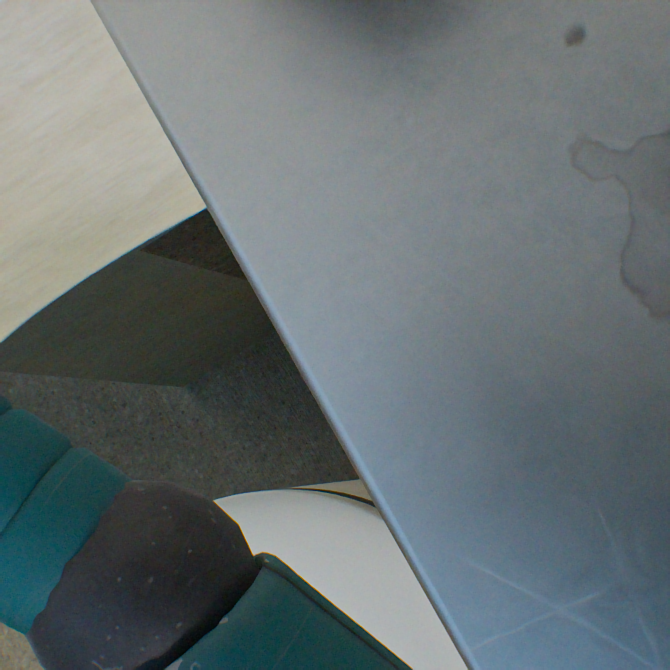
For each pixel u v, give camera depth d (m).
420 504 0.324
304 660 0.132
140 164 0.796
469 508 0.320
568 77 0.321
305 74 0.340
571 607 0.312
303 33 0.341
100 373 1.124
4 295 0.877
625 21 0.318
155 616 0.130
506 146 0.324
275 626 0.133
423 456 0.325
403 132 0.332
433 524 0.323
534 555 0.315
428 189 0.329
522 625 0.315
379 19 0.335
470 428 0.322
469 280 0.324
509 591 0.316
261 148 0.342
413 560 0.324
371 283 0.331
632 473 0.310
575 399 0.315
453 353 0.324
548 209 0.320
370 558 0.769
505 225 0.323
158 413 1.290
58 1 0.603
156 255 0.942
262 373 1.262
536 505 0.316
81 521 0.132
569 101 0.320
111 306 0.991
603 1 0.319
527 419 0.318
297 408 1.250
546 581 0.314
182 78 0.350
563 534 0.314
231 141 0.345
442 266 0.326
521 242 0.321
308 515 0.783
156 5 0.353
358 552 0.771
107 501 0.135
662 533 0.307
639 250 0.313
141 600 0.129
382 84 0.334
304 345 0.335
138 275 0.960
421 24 0.332
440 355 0.325
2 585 0.132
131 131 0.752
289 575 0.139
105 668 0.132
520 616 0.315
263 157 0.342
